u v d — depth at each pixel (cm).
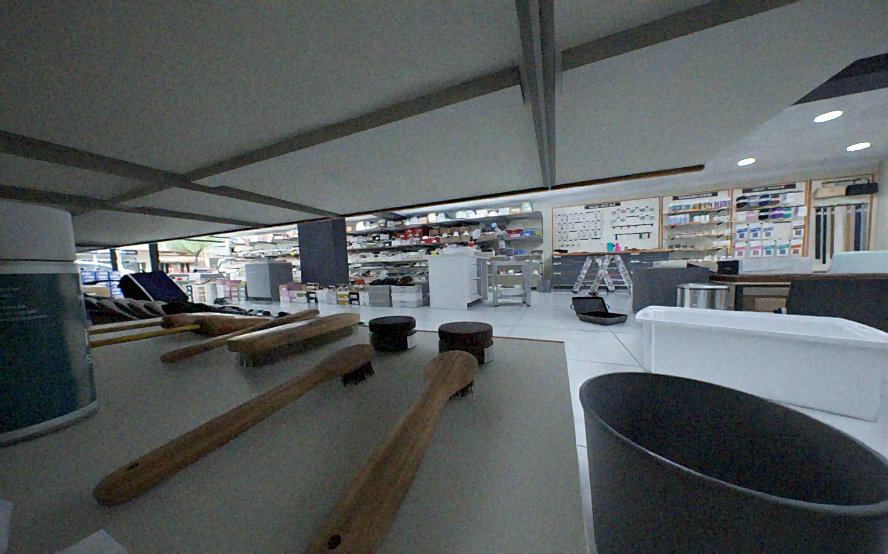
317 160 36.8
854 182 357.8
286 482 11.7
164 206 59.1
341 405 18.3
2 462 13.3
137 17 15.9
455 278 261.4
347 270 405.9
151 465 11.3
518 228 525.0
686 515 23.6
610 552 31.7
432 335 37.5
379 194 53.6
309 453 13.5
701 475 22.3
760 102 25.8
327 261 387.5
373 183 46.8
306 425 16.0
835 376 67.0
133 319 96.3
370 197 55.6
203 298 442.4
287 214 69.8
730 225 415.8
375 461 10.7
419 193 53.5
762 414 34.7
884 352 61.6
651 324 93.9
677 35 17.0
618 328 167.0
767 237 398.0
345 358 20.4
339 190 50.4
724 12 15.9
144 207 58.7
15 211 14.8
